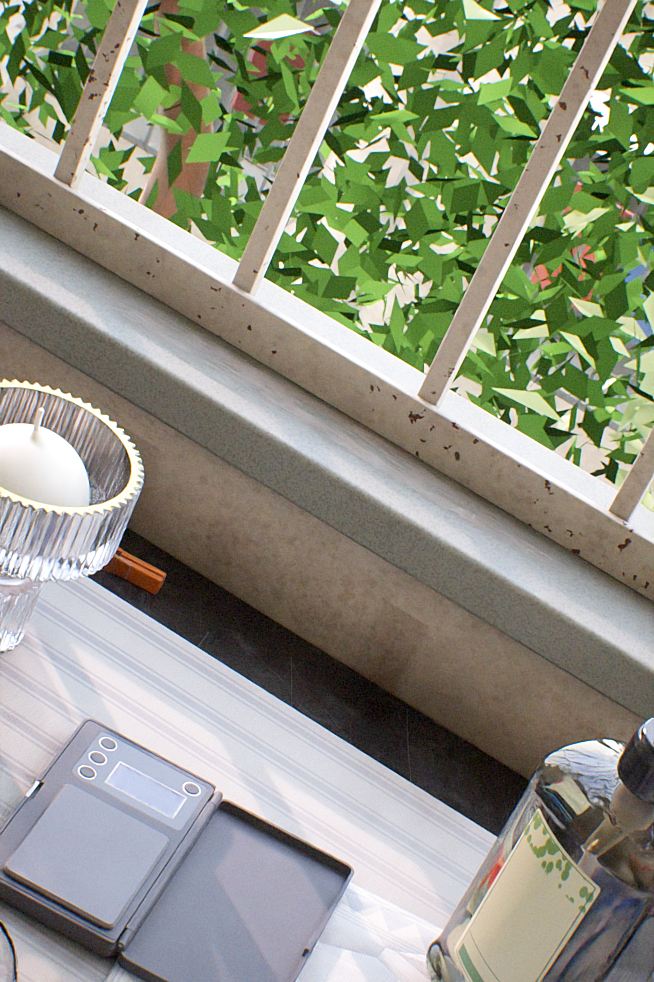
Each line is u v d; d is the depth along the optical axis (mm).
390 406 1287
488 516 1274
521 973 1056
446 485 1282
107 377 1288
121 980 1052
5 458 1132
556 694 1261
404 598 1277
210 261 1374
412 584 1271
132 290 1320
